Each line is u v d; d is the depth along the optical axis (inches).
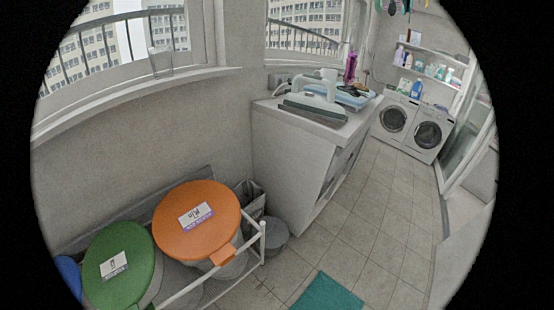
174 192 19.35
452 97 49.59
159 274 12.07
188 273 20.06
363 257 32.14
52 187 7.82
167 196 18.69
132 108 13.53
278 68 27.19
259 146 30.88
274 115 23.97
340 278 28.66
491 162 28.29
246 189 37.03
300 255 34.65
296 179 26.93
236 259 20.70
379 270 28.24
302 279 29.55
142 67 14.04
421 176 56.52
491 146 27.18
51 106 6.91
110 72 11.32
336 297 24.84
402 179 55.63
